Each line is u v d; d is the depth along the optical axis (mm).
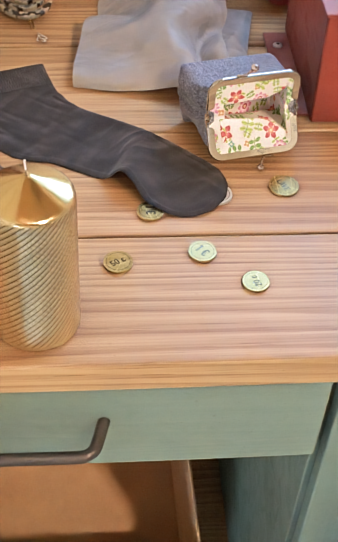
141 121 970
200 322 802
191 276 835
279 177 919
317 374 798
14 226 679
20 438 875
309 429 898
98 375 778
